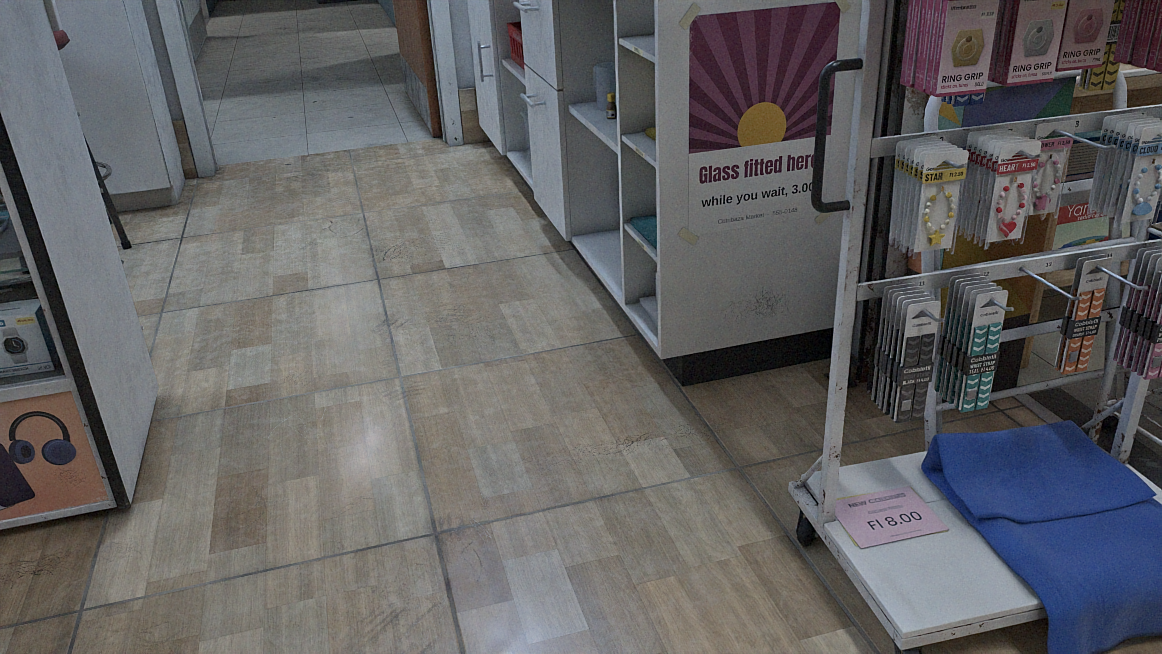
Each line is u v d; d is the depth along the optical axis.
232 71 5.299
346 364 2.172
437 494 1.715
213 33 6.525
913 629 1.231
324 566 1.555
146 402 1.935
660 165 1.767
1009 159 1.135
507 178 3.341
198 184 3.452
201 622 1.454
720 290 1.926
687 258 1.871
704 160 1.786
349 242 2.859
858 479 1.521
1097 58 1.138
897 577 1.318
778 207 1.877
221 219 3.100
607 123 2.210
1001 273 1.296
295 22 6.791
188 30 5.492
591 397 1.991
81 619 1.472
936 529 1.401
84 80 2.954
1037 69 1.080
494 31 3.113
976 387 1.273
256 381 2.121
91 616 1.477
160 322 2.420
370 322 2.361
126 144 3.070
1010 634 1.355
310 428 1.935
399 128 4.022
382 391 2.054
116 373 1.747
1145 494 1.426
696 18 1.661
